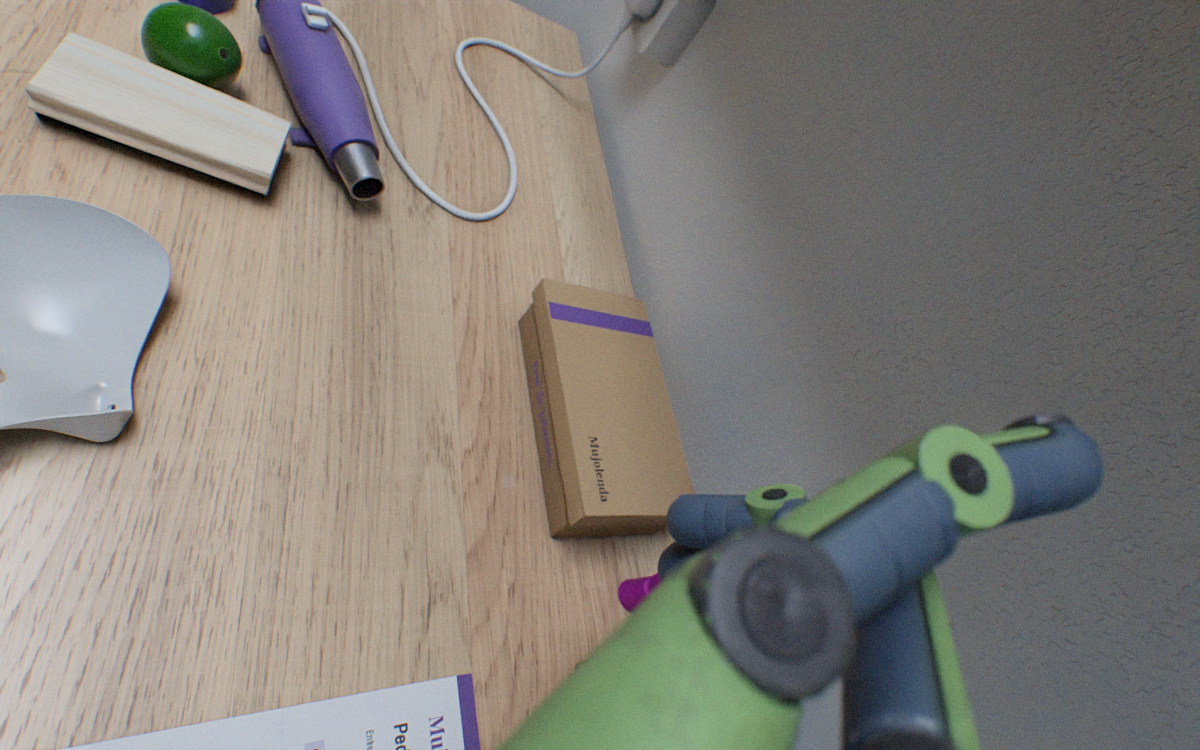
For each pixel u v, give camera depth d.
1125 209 0.315
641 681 0.071
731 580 0.079
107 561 0.314
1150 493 0.291
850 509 0.092
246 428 0.379
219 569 0.337
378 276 0.483
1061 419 0.116
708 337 0.561
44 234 0.348
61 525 0.311
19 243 0.343
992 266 0.365
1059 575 0.316
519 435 0.480
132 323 0.364
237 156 0.432
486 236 0.566
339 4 0.614
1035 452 0.107
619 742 0.065
